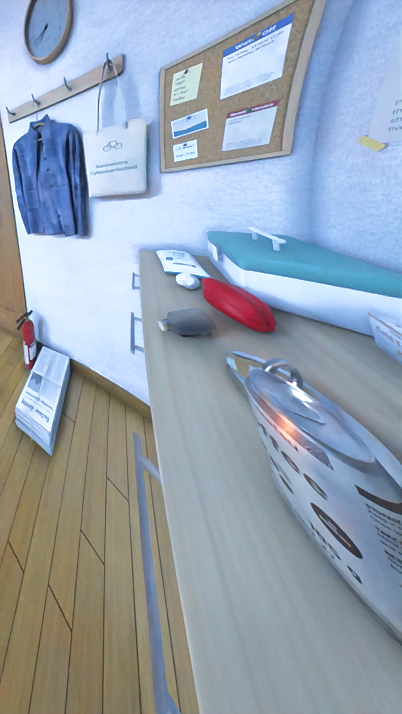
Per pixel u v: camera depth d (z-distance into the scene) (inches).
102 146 29.47
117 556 26.71
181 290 19.02
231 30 23.25
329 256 16.86
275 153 22.13
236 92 23.00
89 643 24.40
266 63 22.00
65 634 24.71
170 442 9.48
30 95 38.44
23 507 29.48
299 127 21.71
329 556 7.76
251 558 7.86
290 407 7.73
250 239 20.72
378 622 7.62
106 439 33.03
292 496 8.05
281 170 22.47
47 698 23.51
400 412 11.60
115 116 30.13
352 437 7.41
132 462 31.23
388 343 13.84
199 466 9.04
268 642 7.16
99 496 29.30
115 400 36.98
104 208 33.27
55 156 34.69
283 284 16.18
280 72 21.67
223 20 23.50
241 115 22.97
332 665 7.14
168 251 25.64
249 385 8.38
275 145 22.17
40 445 33.01
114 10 28.71
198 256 26.29
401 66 17.04
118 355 36.14
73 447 32.64
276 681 6.92
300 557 8.02
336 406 10.72
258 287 16.84
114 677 23.64
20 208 40.64
